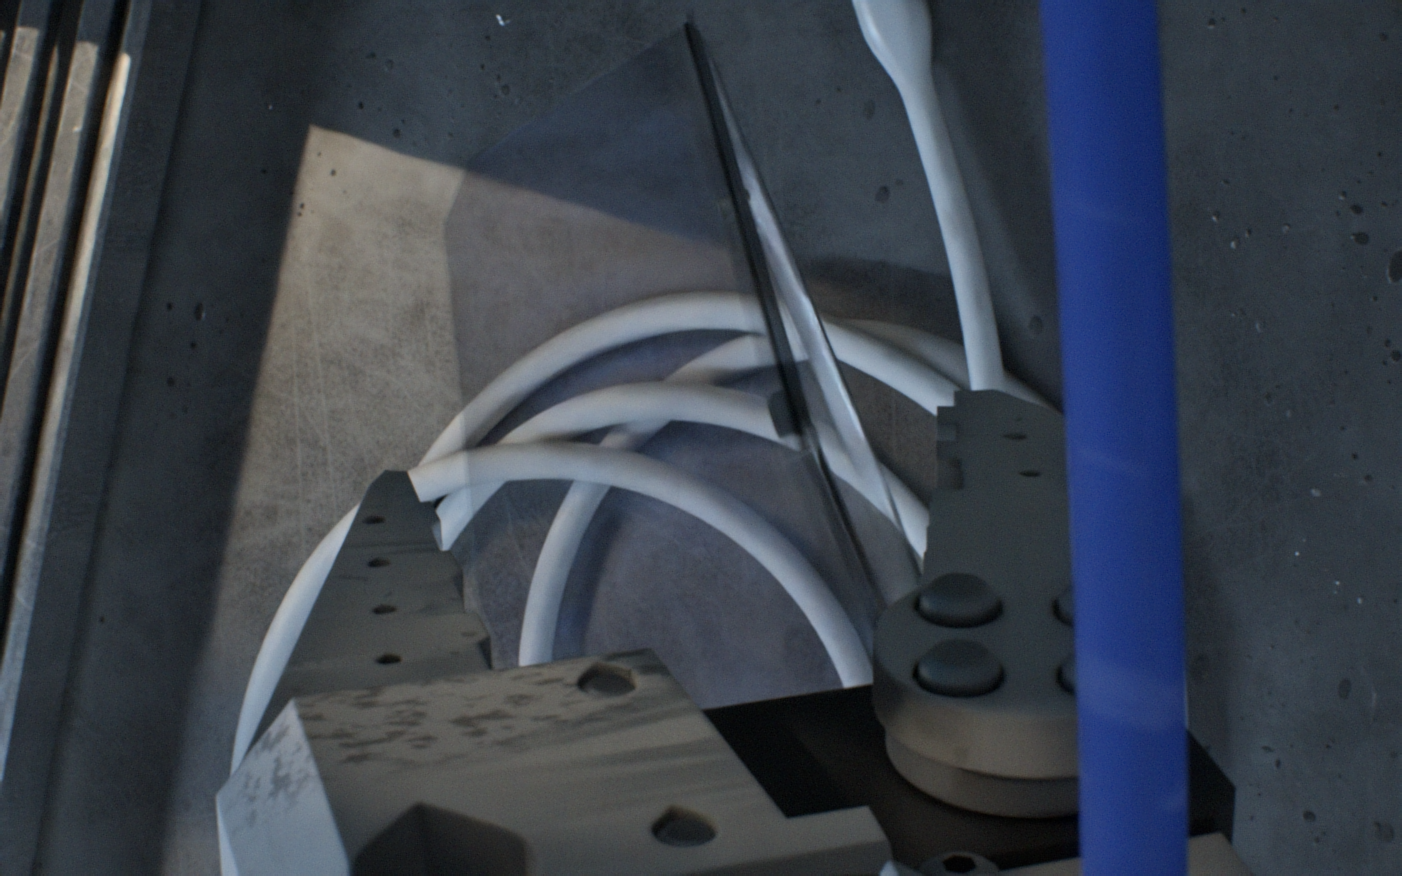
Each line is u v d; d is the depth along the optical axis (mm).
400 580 267
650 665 233
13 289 553
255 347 544
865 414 510
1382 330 484
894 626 230
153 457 551
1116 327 127
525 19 527
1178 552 131
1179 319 494
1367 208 484
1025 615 231
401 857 215
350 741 223
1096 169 125
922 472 507
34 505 533
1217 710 493
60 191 531
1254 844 492
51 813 559
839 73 511
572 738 223
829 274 512
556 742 223
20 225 552
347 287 538
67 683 557
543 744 223
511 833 212
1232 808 225
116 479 553
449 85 532
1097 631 132
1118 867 135
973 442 292
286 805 220
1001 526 244
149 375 551
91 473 544
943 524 244
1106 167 125
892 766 228
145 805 553
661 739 223
